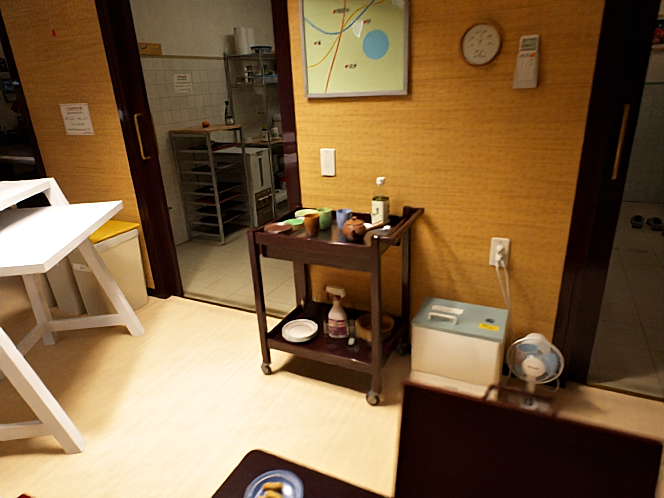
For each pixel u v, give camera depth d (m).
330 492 0.786
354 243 1.690
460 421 0.645
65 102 2.613
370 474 1.505
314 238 1.765
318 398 1.877
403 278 1.976
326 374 2.028
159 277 2.775
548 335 1.820
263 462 0.856
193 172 3.627
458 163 1.742
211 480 1.513
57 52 2.501
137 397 1.939
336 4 1.723
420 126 1.757
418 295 2.022
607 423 1.669
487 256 1.819
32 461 1.628
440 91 1.680
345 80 1.811
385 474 1.502
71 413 1.862
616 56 1.406
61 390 2.010
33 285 2.253
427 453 0.670
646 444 0.543
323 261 1.719
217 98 4.035
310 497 0.779
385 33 1.680
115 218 2.778
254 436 1.692
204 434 1.714
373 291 1.614
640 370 1.949
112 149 2.575
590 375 1.933
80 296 2.653
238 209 4.152
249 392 1.935
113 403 1.909
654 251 3.176
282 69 1.920
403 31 1.650
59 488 1.511
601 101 1.460
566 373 1.834
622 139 1.479
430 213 1.863
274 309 2.633
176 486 1.497
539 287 1.769
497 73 1.575
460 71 1.626
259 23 4.462
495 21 1.524
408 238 1.899
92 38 2.351
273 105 4.852
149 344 2.337
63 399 1.950
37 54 2.578
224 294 2.854
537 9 1.460
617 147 1.497
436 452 0.664
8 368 1.499
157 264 2.740
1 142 4.474
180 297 2.843
